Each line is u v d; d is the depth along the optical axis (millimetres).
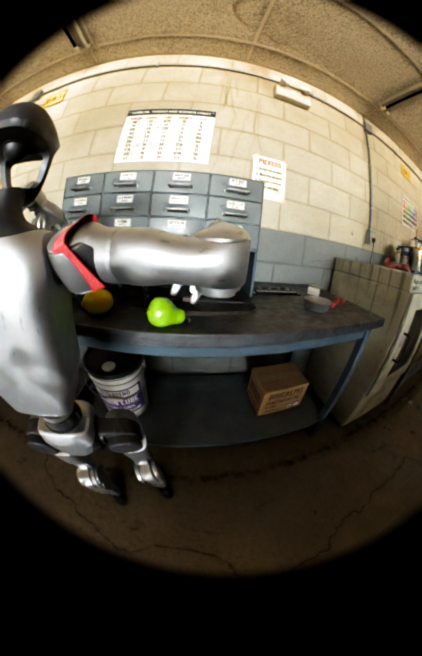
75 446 144
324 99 806
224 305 596
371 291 772
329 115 851
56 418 140
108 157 696
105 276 155
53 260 126
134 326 376
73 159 632
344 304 715
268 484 460
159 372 1062
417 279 538
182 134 750
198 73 627
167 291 678
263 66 657
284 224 991
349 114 867
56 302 150
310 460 575
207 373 1132
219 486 450
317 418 731
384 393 777
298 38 323
